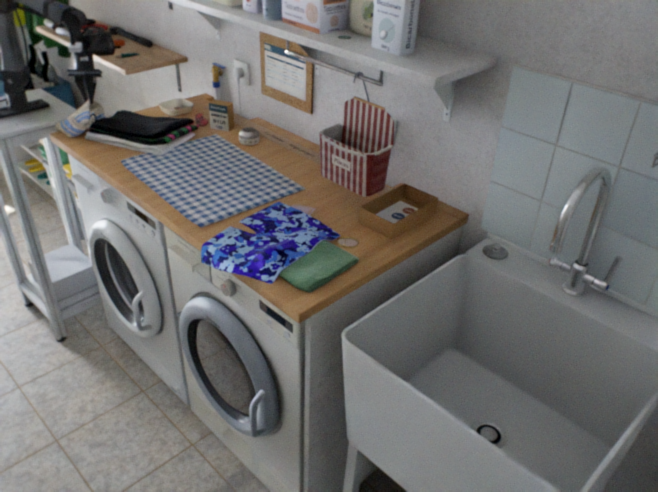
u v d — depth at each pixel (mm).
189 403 2194
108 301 2249
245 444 1914
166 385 2294
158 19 2482
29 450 2032
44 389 2259
